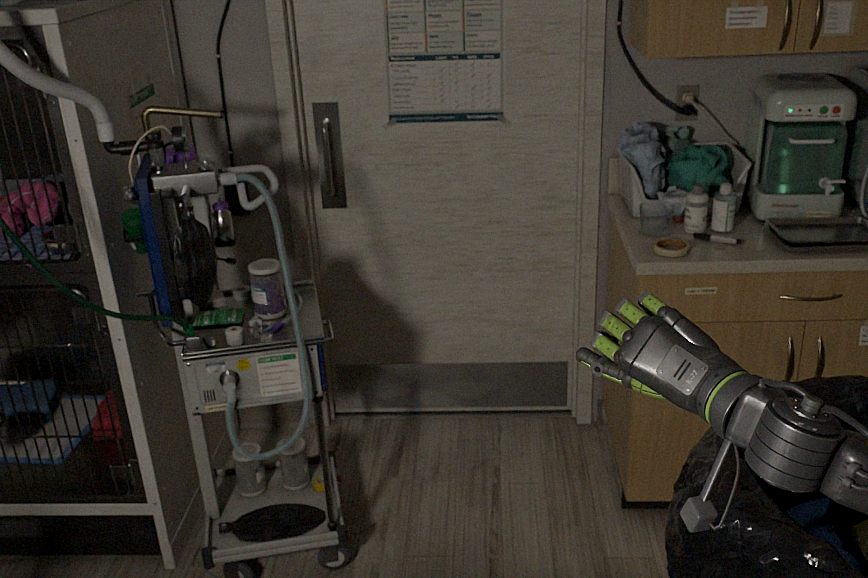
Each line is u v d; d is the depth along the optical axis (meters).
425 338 3.344
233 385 2.297
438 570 2.664
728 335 2.515
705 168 2.686
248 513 2.707
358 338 3.360
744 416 0.768
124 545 2.775
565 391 3.406
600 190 2.984
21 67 1.924
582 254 3.072
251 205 2.282
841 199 2.573
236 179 2.231
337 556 2.654
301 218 3.074
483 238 3.161
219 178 2.222
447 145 3.025
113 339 2.401
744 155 2.887
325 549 2.635
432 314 3.300
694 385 0.808
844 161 2.802
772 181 2.579
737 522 1.384
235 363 2.322
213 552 2.530
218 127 2.965
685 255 2.446
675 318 0.839
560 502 2.934
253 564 2.727
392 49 2.899
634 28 2.664
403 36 2.880
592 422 3.367
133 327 2.446
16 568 2.762
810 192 2.577
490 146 3.018
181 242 2.148
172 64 2.780
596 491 2.979
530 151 3.018
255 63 2.868
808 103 2.477
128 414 2.502
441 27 2.861
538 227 3.132
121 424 2.521
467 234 3.158
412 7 2.840
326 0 2.846
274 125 2.952
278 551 2.570
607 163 2.944
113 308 2.351
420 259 3.209
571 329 3.294
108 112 2.312
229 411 2.326
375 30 2.877
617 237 2.860
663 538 2.747
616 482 3.019
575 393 3.363
